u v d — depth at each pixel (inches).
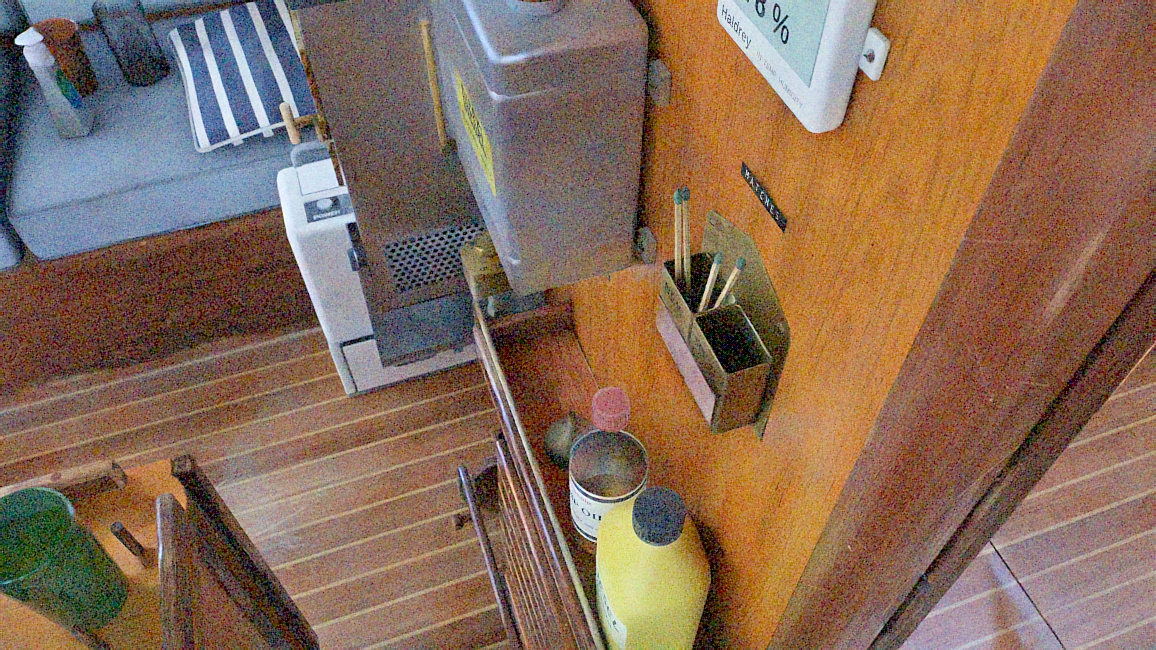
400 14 32.29
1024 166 9.98
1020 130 9.90
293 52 58.27
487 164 23.38
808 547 19.88
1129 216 9.03
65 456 62.65
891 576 16.39
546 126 20.92
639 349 29.35
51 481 27.72
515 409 32.25
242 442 63.24
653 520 23.96
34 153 57.38
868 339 14.91
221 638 31.05
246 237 62.03
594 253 24.88
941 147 11.76
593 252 24.84
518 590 45.40
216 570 32.44
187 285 63.50
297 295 67.88
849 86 13.15
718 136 18.61
